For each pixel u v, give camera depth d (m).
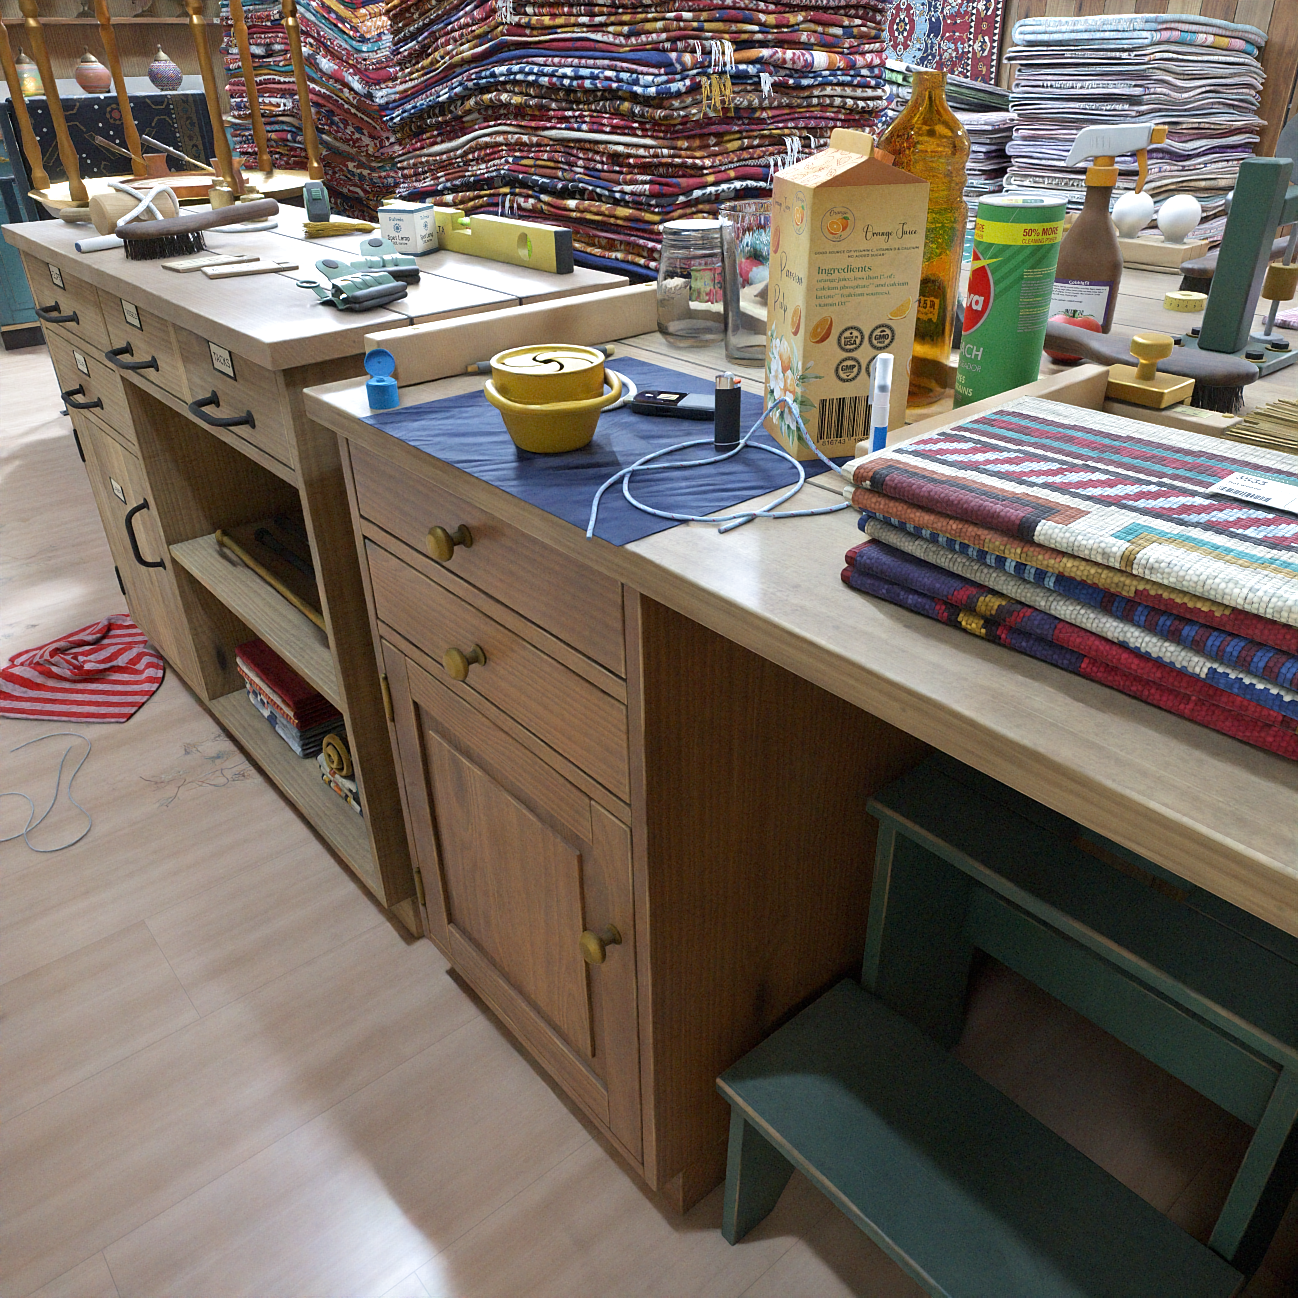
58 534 2.799
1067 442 0.625
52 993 1.423
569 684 0.854
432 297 1.205
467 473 0.822
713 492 0.767
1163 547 0.492
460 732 1.064
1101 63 3.910
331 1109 1.259
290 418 1.093
